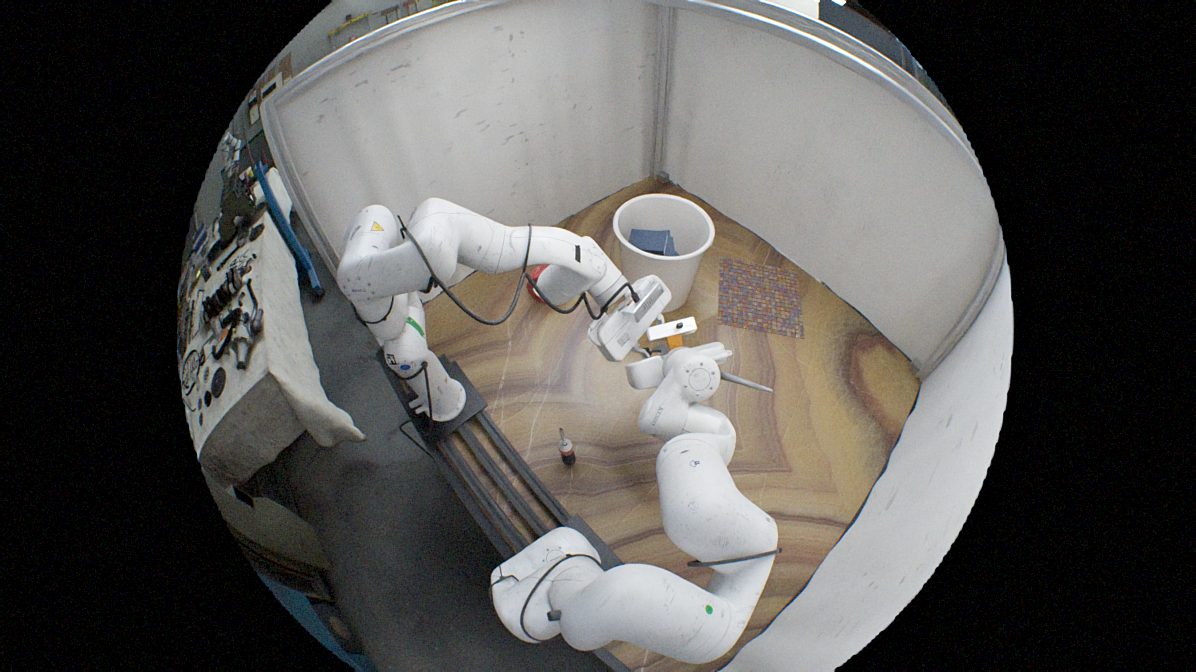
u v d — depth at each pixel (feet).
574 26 3.067
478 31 2.535
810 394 3.416
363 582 4.271
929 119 0.692
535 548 1.791
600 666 3.753
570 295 2.355
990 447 0.941
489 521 2.873
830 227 3.704
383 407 6.065
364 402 6.111
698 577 2.555
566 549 1.756
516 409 3.445
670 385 1.978
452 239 1.768
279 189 7.550
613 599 0.895
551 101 3.583
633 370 2.452
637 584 0.929
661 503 1.301
